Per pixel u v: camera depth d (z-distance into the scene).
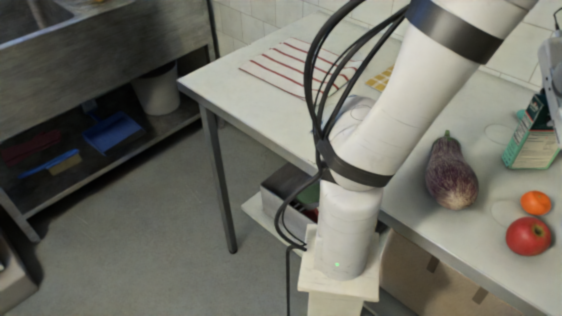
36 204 1.735
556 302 0.644
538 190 0.817
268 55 1.218
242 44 1.920
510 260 0.702
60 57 1.476
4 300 1.544
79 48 1.513
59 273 1.711
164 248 1.794
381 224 1.495
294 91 1.078
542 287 0.663
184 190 2.045
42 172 1.878
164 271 1.710
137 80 1.987
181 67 2.505
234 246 1.737
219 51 2.097
